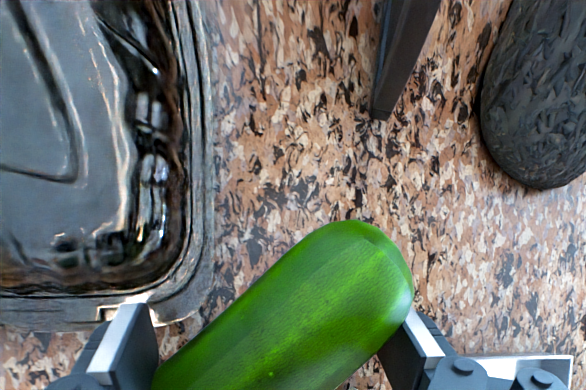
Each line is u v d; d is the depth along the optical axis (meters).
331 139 0.218
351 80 0.216
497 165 0.253
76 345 0.197
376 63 0.215
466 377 0.092
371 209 0.232
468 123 0.242
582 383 0.309
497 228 0.261
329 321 0.099
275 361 0.104
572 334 0.297
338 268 0.096
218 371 0.108
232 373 0.107
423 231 0.245
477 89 0.240
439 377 0.091
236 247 0.213
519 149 0.230
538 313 0.283
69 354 0.197
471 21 0.232
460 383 0.090
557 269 0.283
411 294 0.105
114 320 0.105
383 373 0.253
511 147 0.231
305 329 0.100
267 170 0.211
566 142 0.226
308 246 0.101
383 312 0.101
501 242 0.264
